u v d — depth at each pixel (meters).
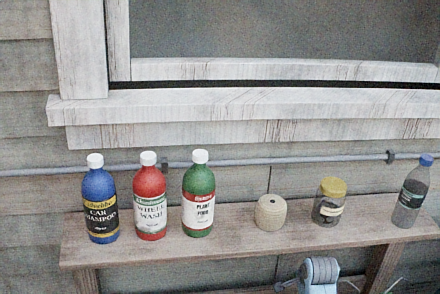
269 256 1.449
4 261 1.235
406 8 1.538
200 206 1.032
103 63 0.922
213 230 1.122
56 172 1.047
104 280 1.362
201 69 1.066
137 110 0.971
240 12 1.440
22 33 0.869
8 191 1.099
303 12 1.480
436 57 1.201
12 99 0.958
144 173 0.974
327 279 1.104
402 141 1.258
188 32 1.447
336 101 1.065
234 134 1.103
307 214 1.202
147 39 1.433
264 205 1.103
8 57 0.898
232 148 1.158
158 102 0.981
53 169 1.045
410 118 1.180
